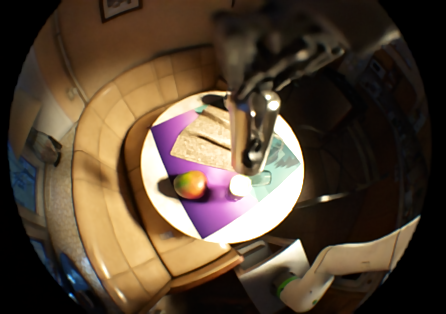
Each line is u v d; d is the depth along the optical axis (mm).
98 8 214
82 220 231
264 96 135
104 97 625
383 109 1266
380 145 1371
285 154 581
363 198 1116
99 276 133
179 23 693
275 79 146
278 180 511
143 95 911
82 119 456
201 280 404
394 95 815
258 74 93
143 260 391
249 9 795
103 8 242
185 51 869
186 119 644
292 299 175
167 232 589
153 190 452
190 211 428
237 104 155
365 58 1151
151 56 802
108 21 358
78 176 317
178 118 644
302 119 1808
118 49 582
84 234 203
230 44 51
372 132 1758
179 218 411
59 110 316
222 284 709
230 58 63
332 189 1225
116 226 391
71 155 362
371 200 861
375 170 395
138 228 540
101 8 229
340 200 1139
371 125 1738
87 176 367
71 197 269
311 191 779
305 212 1091
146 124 962
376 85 1234
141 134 909
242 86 121
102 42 450
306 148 968
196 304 471
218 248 574
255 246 813
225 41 50
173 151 542
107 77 680
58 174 292
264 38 69
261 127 148
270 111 148
